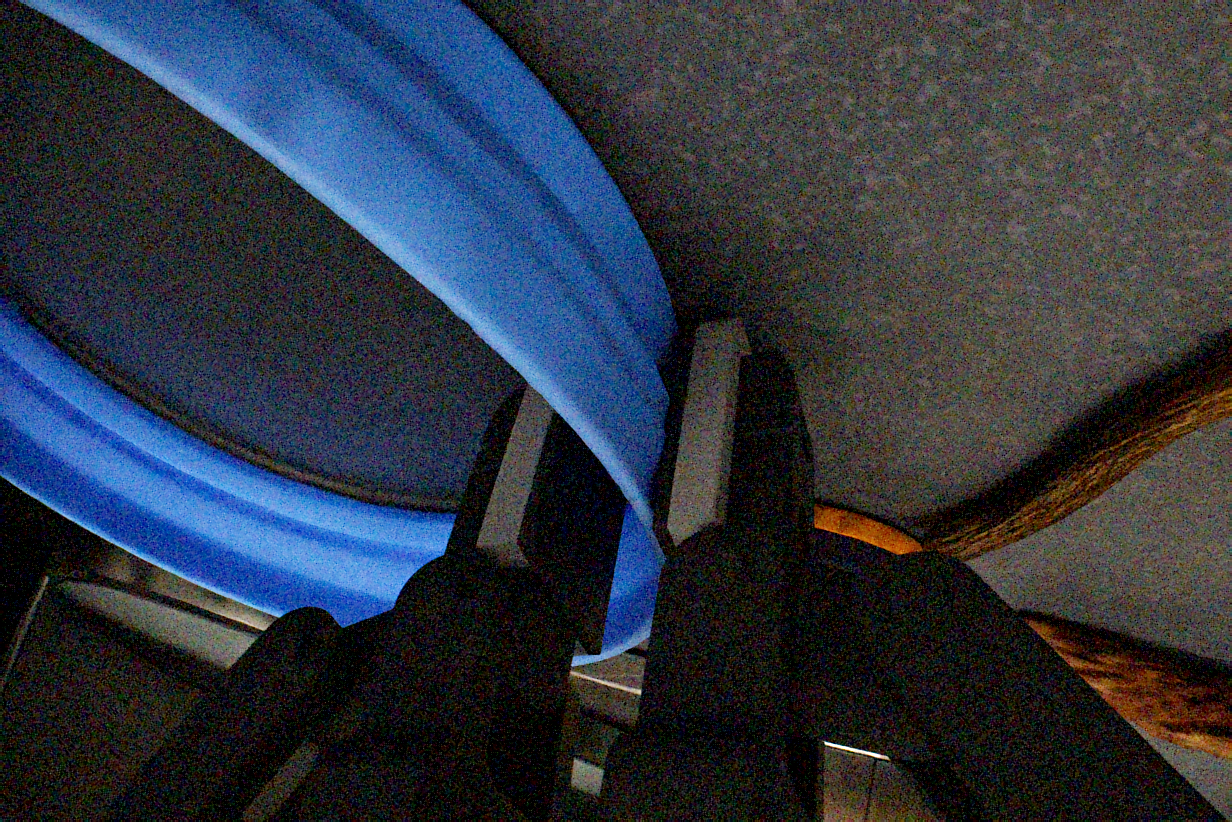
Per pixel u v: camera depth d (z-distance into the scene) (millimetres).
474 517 103
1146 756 65
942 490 153
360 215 64
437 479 179
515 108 85
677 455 99
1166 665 192
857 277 112
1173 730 190
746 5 82
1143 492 143
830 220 105
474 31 81
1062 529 158
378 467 180
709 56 87
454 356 136
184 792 74
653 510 100
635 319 105
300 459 186
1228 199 91
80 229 119
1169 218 95
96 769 357
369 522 191
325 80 62
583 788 342
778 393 110
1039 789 65
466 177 73
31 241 126
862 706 82
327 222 111
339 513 192
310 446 177
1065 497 134
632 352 95
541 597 98
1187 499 142
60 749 331
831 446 147
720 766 65
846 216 104
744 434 106
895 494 157
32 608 271
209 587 184
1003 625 76
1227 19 73
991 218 100
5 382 153
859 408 137
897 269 110
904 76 86
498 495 99
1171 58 78
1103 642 189
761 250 111
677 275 118
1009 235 102
